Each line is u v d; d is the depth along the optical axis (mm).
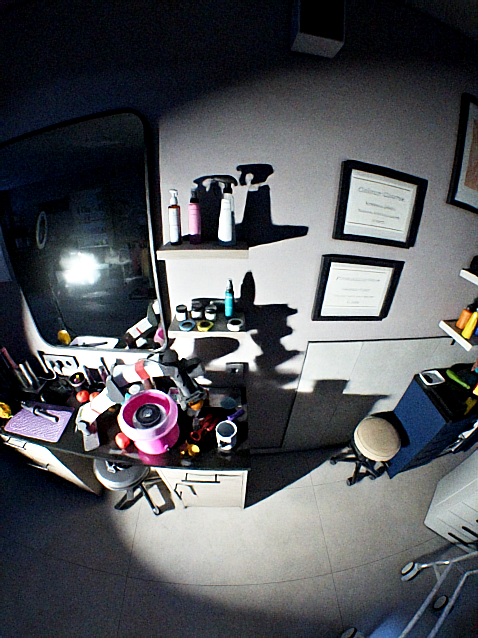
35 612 430
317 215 773
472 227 788
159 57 458
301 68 504
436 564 647
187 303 925
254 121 601
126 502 1147
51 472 953
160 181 681
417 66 461
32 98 442
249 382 1175
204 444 867
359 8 366
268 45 460
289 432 1444
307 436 1495
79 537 868
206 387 1154
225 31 428
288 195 734
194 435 901
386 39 420
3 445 1224
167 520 1093
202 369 788
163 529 1038
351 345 1079
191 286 889
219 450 848
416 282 930
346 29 416
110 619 529
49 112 487
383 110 568
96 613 534
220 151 647
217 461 804
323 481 1372
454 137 590
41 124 502
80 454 741
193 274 864
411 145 628
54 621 431
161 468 818
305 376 1165
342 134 623
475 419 1102
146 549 911
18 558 622
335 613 629
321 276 871
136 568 802
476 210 723
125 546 899
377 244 811
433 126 579
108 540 905
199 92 538
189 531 1051
